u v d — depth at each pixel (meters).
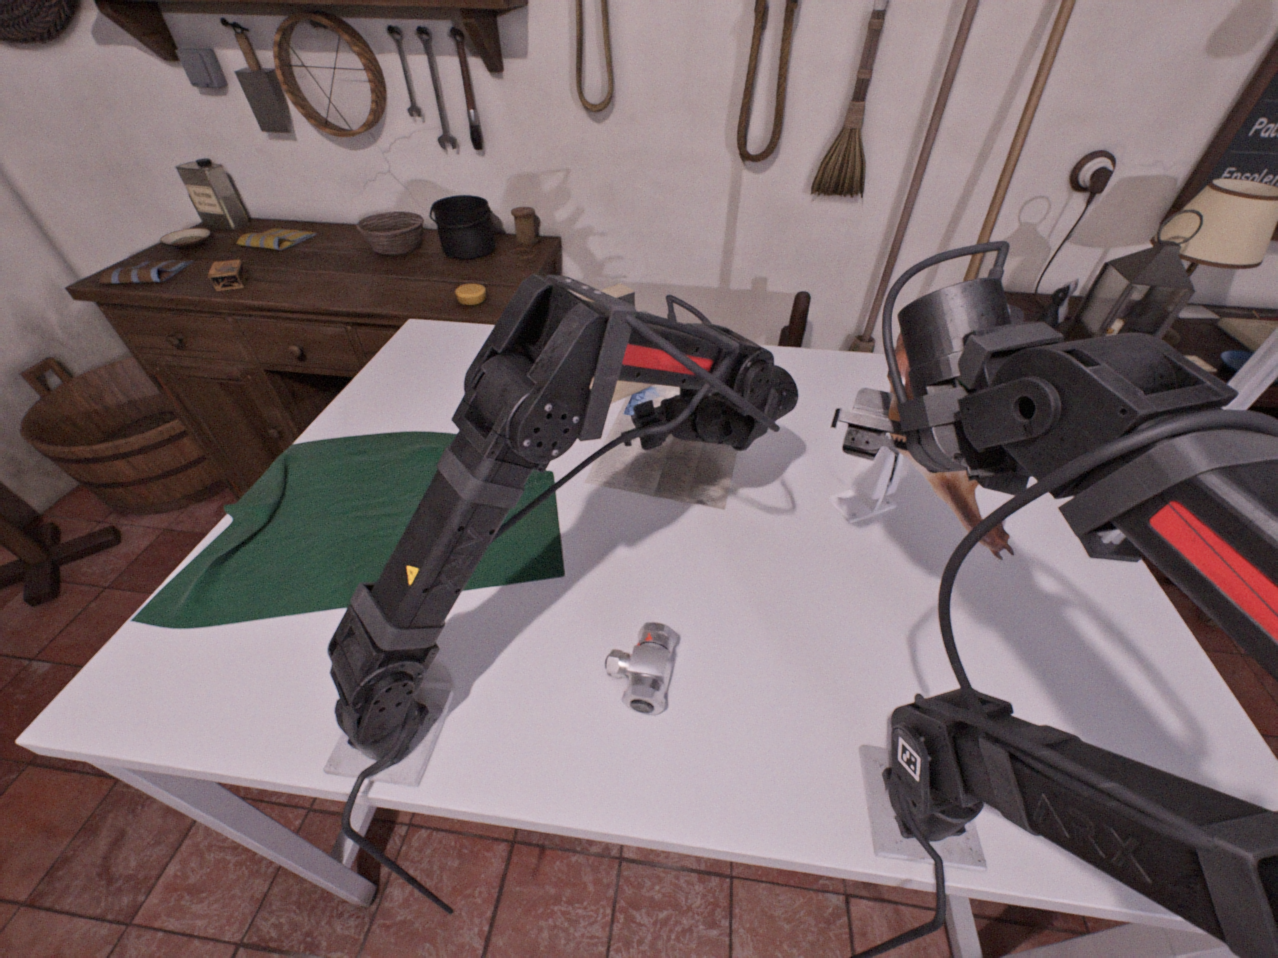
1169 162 1.356
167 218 1.805
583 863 1.226
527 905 1.171
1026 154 1.383
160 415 2.202
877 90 1.333
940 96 1.283
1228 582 0.219
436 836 1.260
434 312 1.299
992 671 0.597
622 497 0.785
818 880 1.209
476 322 1.287
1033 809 0.335
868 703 0.570
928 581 0.684
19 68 1.553
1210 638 1.660
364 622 0.446
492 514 0.429
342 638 0.457
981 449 0.312
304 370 1.486
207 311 1.395
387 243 1.511
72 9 1.423
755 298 1.729
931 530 0.746
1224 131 1.282
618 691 0.576
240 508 0.729
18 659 1.564
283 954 1.110
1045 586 0.681
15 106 1.625
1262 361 0.537
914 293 1.654
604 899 1.180
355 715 0.461
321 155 1.607
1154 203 1.418
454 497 0.411
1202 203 1.213
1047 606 0.659
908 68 1.298
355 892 1.090
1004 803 0.354
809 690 0.579
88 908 1.158
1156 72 1.246
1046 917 1.166
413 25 1.366
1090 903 0.450
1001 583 0.683
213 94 1.533
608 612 0.646
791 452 0.862
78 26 1.463
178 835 1.256
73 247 1.926
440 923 1.147
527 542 0.720
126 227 1.846
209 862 1.219
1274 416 1.646
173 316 1.420
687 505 0.775
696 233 1.617
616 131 1.465
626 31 1.319
